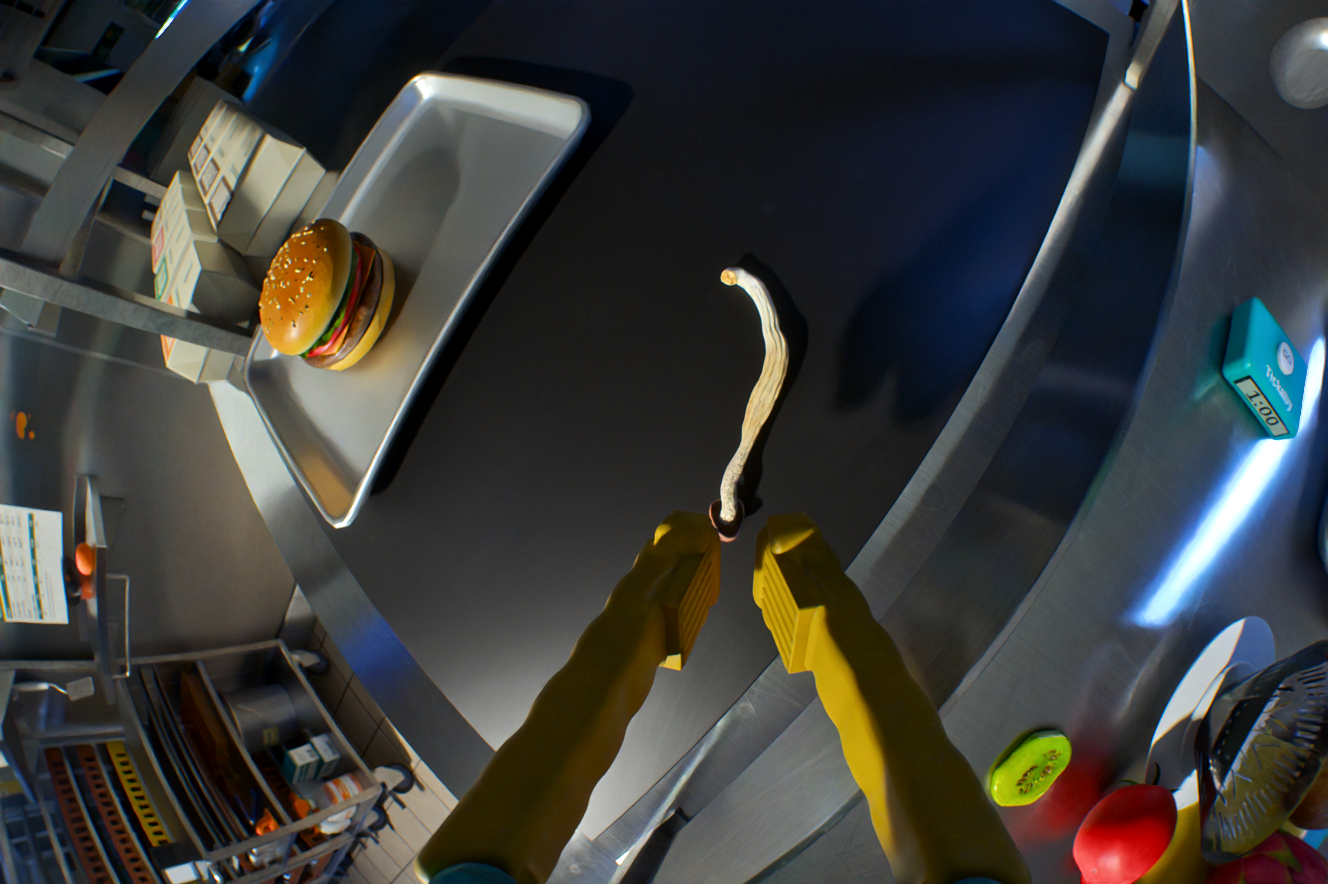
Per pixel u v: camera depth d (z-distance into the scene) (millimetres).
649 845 202
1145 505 166
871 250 225
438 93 346
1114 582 167
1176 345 166
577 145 280
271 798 854
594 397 261
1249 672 101
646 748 226
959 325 207
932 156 219
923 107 223
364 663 299
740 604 223
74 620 588
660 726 226
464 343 296
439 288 310
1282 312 127
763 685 216
